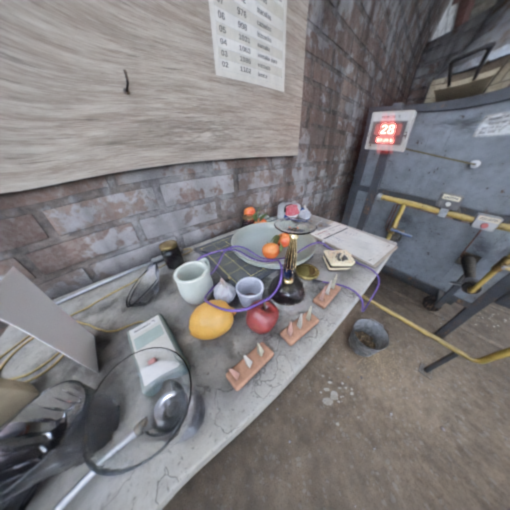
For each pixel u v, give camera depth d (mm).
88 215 383
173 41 307
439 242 867
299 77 554
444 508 490
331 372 927
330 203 1235
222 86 421
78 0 223
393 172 927
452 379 796
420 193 859
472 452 578
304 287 423
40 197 303
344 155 1062
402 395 774
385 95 1077
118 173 387
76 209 360
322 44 560
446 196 545
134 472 154
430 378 817
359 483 530
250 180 670
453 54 1086
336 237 637
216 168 556
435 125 683
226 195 634
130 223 460
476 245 727
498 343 932
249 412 212
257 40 406
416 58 1155
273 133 607
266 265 394
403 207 694
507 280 670
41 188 298
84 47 241
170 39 302
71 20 225
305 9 438
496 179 598
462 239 770
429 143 733
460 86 619
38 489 148
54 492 145
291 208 735
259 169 677
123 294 413
